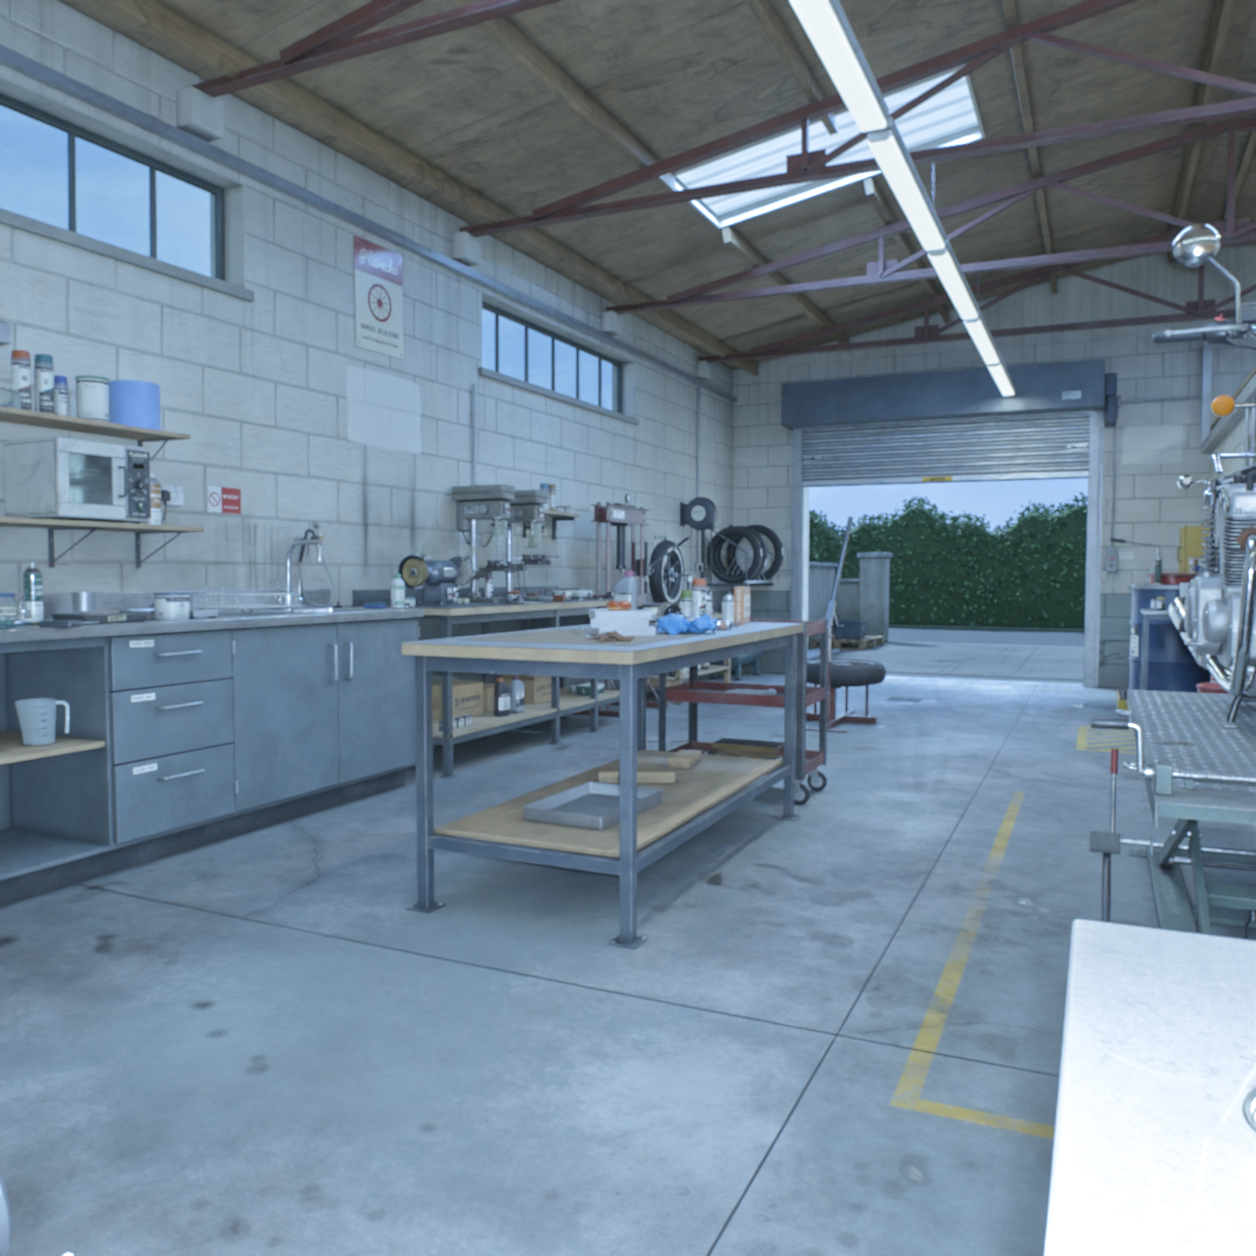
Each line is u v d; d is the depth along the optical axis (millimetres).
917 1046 2295
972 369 9650
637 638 3378
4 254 3717
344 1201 1717
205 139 4521
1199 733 2908
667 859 3823
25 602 3531
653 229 7024
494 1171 1809
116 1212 1676
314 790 4451
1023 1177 1785
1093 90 6010
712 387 10388
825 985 2643
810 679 7236
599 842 3089
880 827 4306
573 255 7151
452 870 3674
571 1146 1891
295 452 5118
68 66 3921
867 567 16166
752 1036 2349
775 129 5464
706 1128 1954
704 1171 1811
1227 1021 391
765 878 3583
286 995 2569
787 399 10430
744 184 5563
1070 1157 300
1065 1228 266
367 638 4751
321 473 5292
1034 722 7371
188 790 3826
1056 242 8637
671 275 7959
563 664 2989
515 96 5100
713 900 3340
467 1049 2282
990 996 2568
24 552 3823
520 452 7099
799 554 10815
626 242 7171
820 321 9401
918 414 9883
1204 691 6003
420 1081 2134
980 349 7524
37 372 3717
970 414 9771
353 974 2709
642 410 8953
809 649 14591
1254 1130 313
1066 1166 295
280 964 2775
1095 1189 284
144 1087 2095
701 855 3878
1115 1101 332
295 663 4327
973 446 10046
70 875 3456
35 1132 1916
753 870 3680
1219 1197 279
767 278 8008
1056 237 8511
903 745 6380
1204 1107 327
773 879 3571
